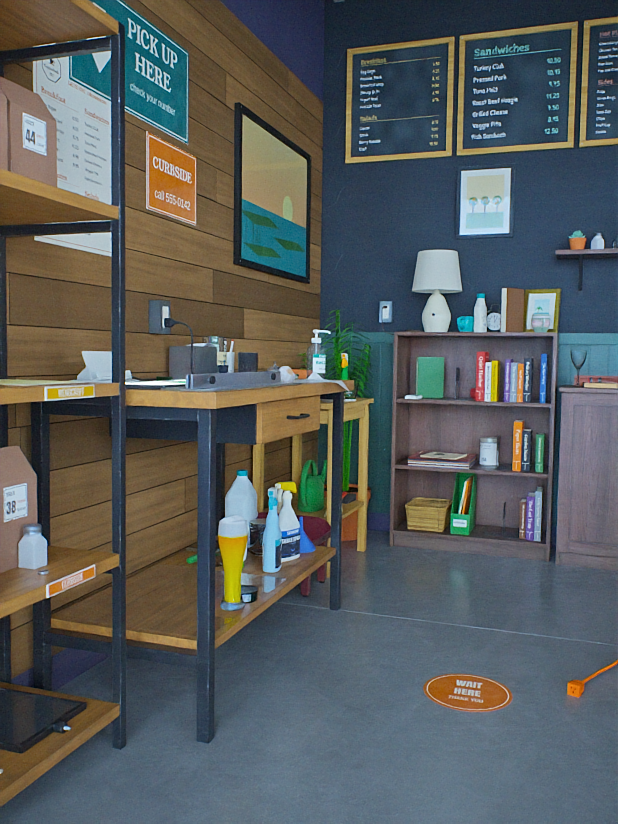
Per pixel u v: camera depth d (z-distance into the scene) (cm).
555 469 407.1
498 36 401.8
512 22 401.3
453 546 395.0
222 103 318.0
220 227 320.2
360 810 169.2
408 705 220.5
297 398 247.7
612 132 387.7
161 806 169.6
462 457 400.6
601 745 199.3
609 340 393.9
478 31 407.1
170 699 222.1
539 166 401.0
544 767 188.1
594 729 207.8
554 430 382.7
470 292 416.3
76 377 232.5
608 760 191.9
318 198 435.2
